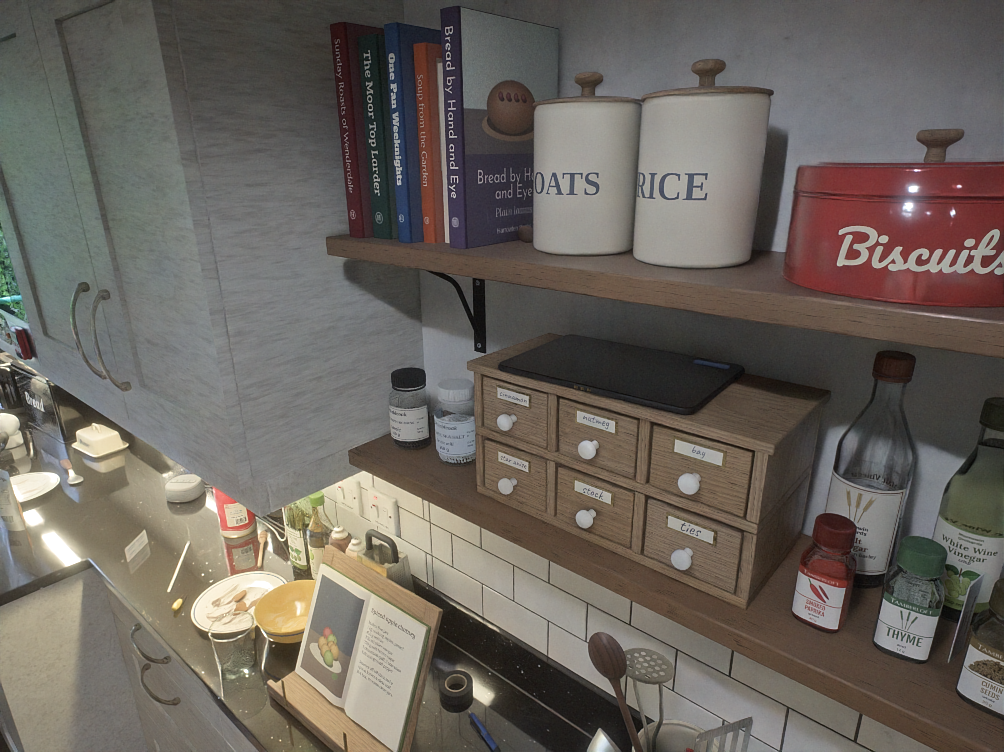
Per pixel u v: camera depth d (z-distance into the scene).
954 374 0.618
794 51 0.633
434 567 1.273
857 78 0.605
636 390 0.656
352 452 0.963
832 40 0.610
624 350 0.788
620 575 0.676
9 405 2.430
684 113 0.553
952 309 0.436
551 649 1.104
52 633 1.580
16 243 1.322
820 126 0.635
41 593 1.541
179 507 1.797
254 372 0.889
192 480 1.846
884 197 0.444
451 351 1.082
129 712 1.776
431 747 1.065
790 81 0.642
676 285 0.543
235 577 1.473
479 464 0.825
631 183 0.665
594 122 0.626
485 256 0.683
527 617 1.123
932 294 0.443
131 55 0.772
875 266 0.457
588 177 0.643
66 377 1.354
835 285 0.482
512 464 0.784
